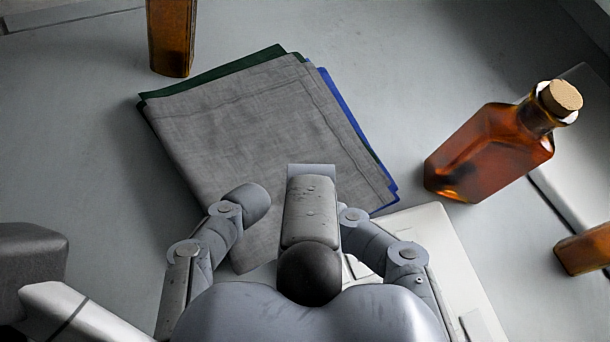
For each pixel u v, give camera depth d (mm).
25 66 301
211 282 186
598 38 501
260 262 262
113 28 335
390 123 368
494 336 288
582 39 504
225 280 274
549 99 248
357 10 420
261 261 262
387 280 175
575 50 490
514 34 472
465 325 284
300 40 382
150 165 294
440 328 111
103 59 321
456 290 296
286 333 101
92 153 287
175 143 283
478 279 306
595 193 377
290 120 325
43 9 326
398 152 356
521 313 320
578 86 439
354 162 324
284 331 101
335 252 123
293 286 112
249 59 355
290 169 159
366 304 106
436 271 298
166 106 298
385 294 108
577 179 379
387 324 101
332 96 348
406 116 376
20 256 84
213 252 186
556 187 368
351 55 391
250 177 295
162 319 150
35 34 315
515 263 338
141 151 297
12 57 302
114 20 339
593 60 491
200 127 302
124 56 327
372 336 100
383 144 356
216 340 98
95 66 316
